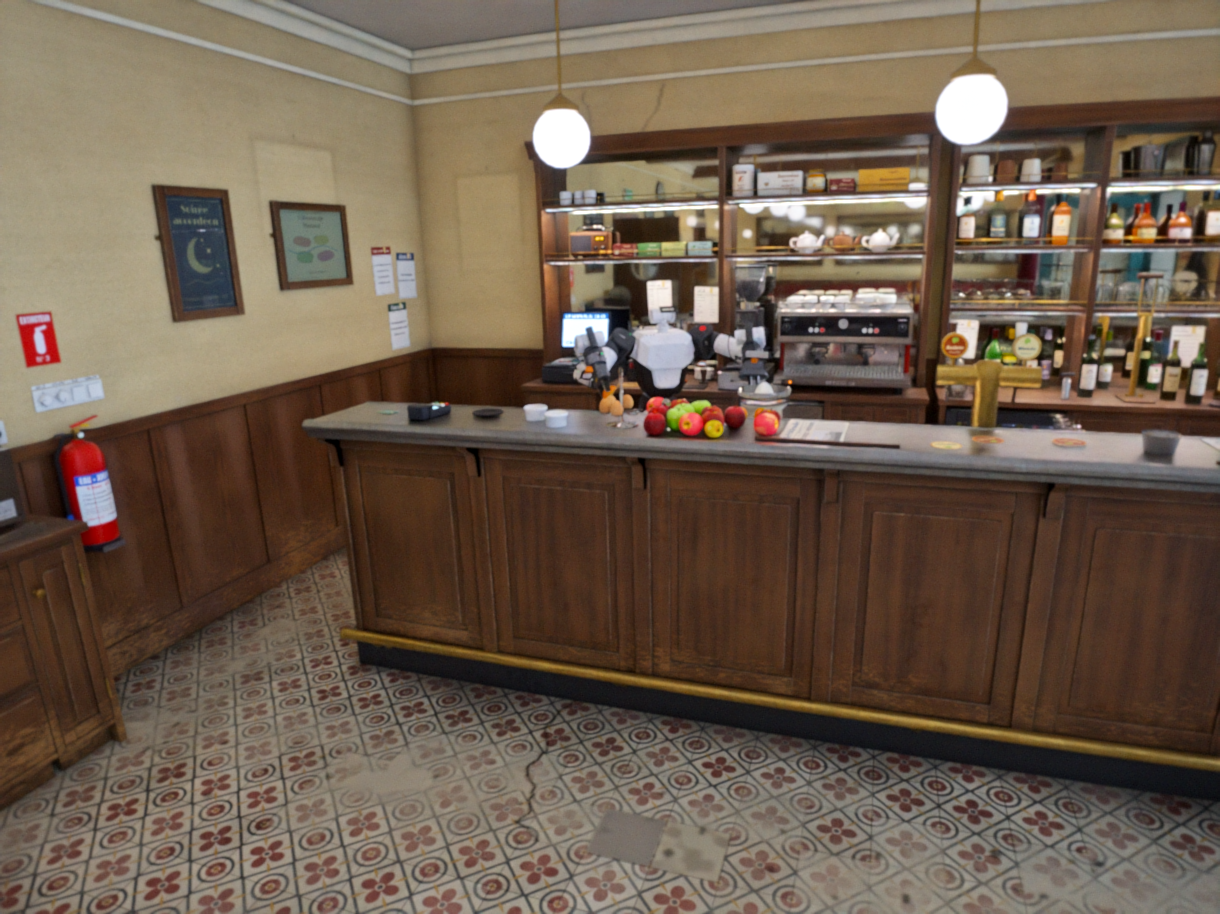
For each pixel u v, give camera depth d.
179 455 3.539
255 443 3.972
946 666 2.522
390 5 4.015
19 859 2.241
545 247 4.823
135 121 3.204
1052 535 2.296
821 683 2.665
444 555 3.062
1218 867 2.086
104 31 3.037
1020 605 2.391
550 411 2.781
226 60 3.630
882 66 4.156
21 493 2.860
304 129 4.164
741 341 3.343
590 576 2.870
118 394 3.224
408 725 2.892
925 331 4.210
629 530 2.765
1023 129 3.816
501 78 4.853
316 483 4.450
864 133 4.034
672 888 2.110
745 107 4.437
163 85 3.318
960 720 2.551
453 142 5.067
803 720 2.722
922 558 2.456
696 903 2.058
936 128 3.918
